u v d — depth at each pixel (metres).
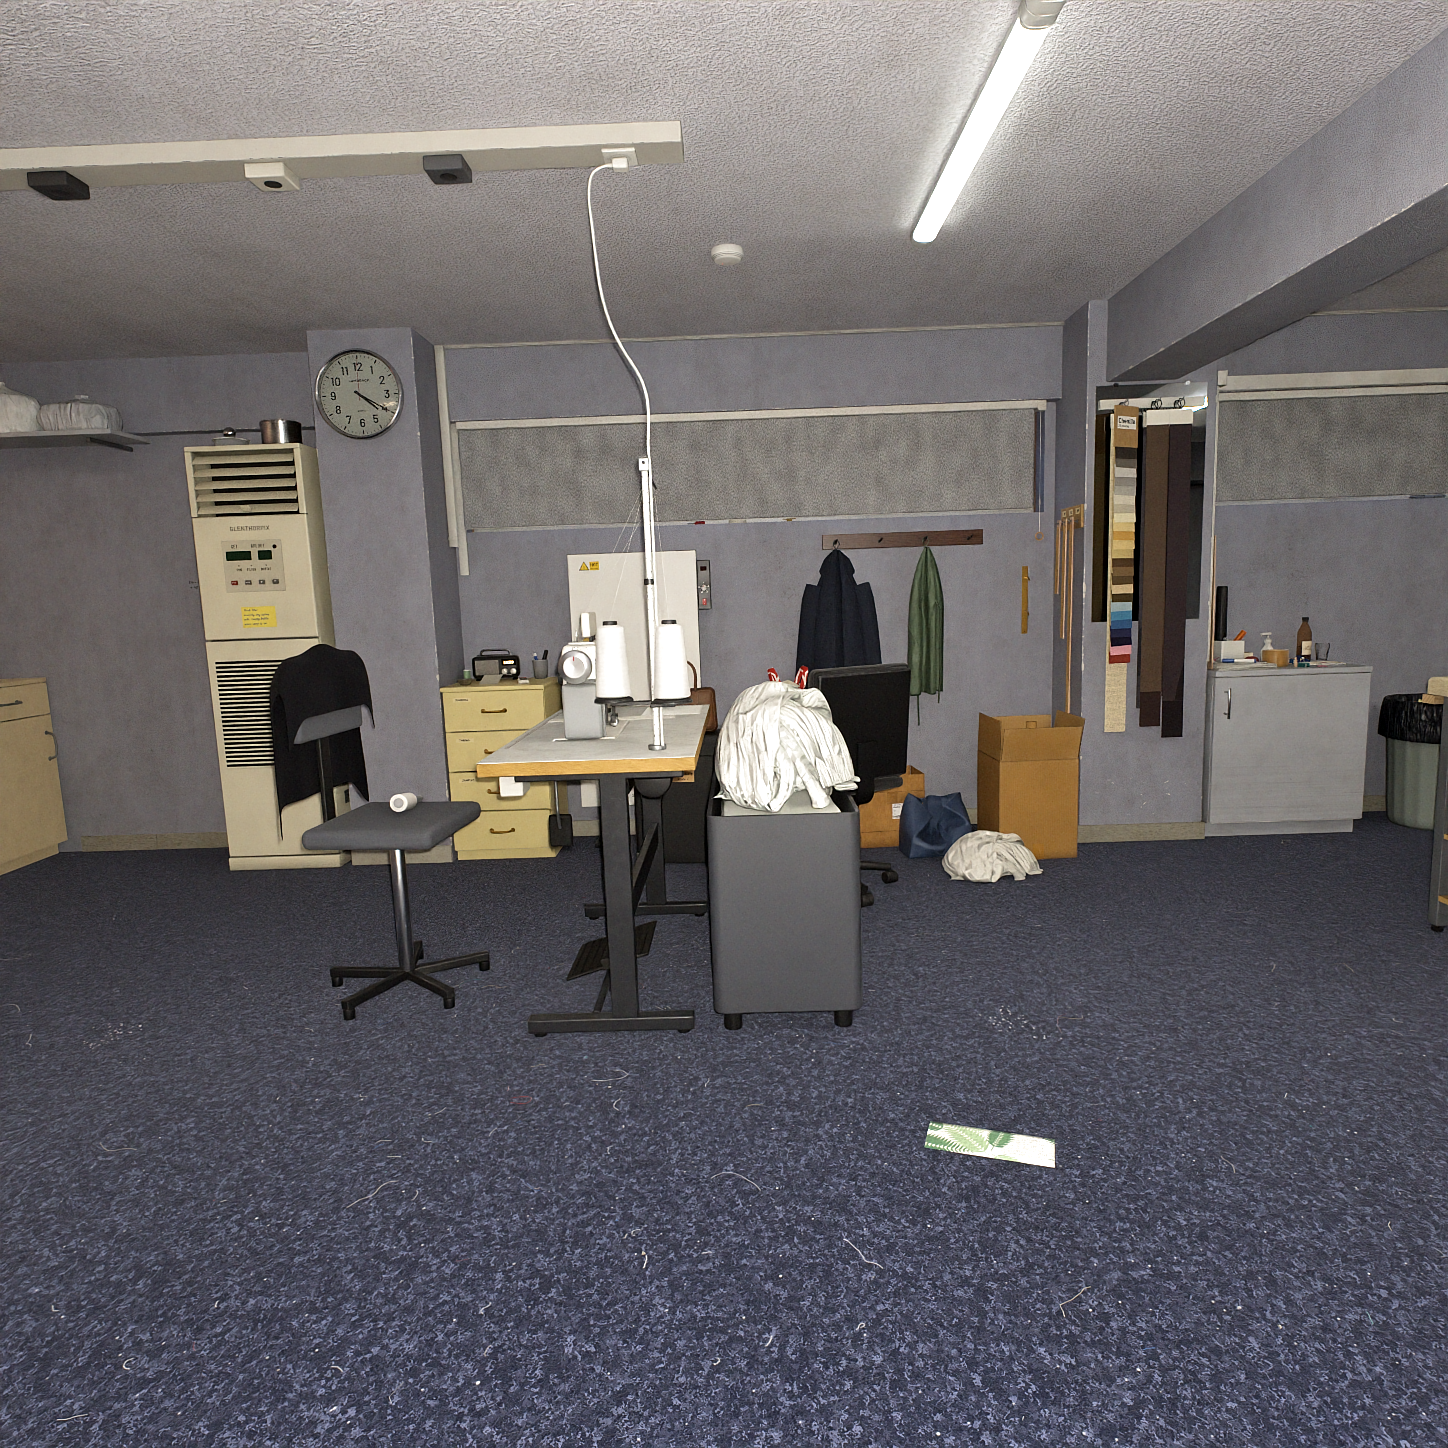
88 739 4.627
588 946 3.020
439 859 4.272
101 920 3.632
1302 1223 1.705
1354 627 4.493
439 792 4.240
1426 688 4.531
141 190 2.591
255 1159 2.017
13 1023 2.736
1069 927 3.204
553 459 4.367
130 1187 1.934
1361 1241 1.654
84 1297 1.627
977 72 2.142
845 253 3.267
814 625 4.406
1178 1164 1.889
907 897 3.571
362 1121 2.151
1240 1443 1.277
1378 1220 1.706
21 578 4.519
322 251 3.081
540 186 2.653
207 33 1.898
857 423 4.331
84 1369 1.471
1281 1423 1.305
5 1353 1.509
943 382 4.275
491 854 4.304
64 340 3.975
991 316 4.099
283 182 2.384
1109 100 2.287
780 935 2.464
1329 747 4.143
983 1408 1.346
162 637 4.553
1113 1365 1.411
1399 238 2.364
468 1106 2.200
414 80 2.094
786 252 3.238
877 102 2.259
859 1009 2.635
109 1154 2.055
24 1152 2.074
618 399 4.299
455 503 4.352
